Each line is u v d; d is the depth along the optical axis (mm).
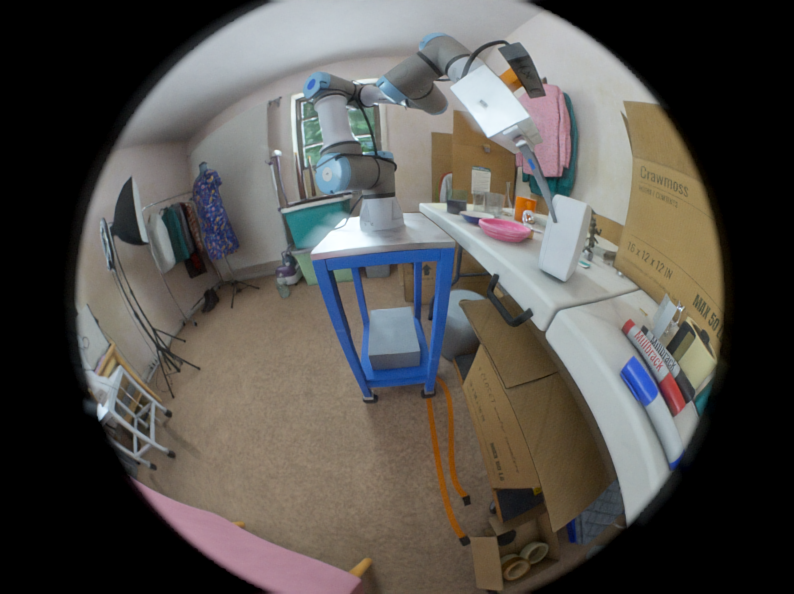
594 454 107
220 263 1681
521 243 328
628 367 60
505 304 485
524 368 305
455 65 96
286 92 792
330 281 377
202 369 790
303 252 1445
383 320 773
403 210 1766
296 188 1486
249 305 1481
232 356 942
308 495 368
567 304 159
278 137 1115
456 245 1211
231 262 1709
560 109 316
